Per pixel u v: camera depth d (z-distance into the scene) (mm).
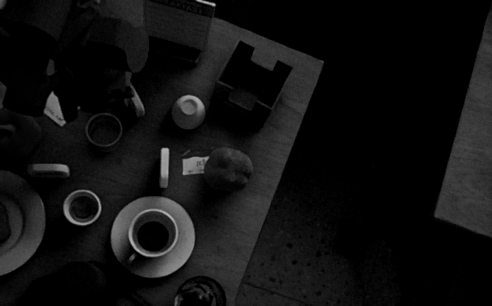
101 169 1217
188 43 1259
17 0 758
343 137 2090
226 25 1312
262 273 1963
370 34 1708
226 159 1172
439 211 1291
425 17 2026
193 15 1140
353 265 2006
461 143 1328
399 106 2139
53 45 775
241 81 1287
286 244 1991
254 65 1266
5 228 1154
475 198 1307
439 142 2131
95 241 1188
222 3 1638
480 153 1329
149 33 1256
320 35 1913
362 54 1917
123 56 801
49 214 1187
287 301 1955
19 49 936
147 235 1185
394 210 2061
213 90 1223
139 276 1186
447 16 1983
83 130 1228
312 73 1316
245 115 1267
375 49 1930
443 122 2148
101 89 912
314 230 2012
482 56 1377
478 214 1301
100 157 1222
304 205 2025
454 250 1587
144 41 835
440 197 1297
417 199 2080
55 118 1224
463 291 1557
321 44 1906
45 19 755
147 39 841
